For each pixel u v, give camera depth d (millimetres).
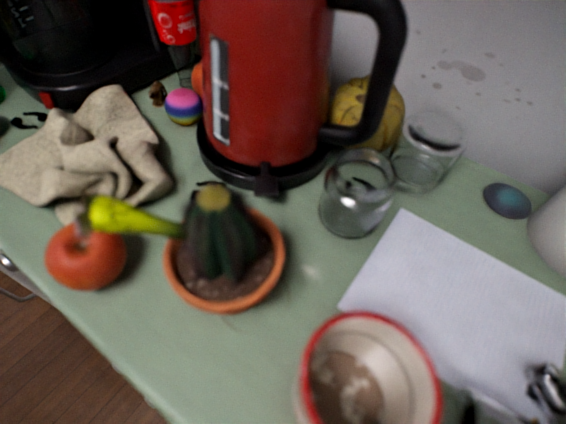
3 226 341
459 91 413
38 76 431
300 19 259
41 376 1031
